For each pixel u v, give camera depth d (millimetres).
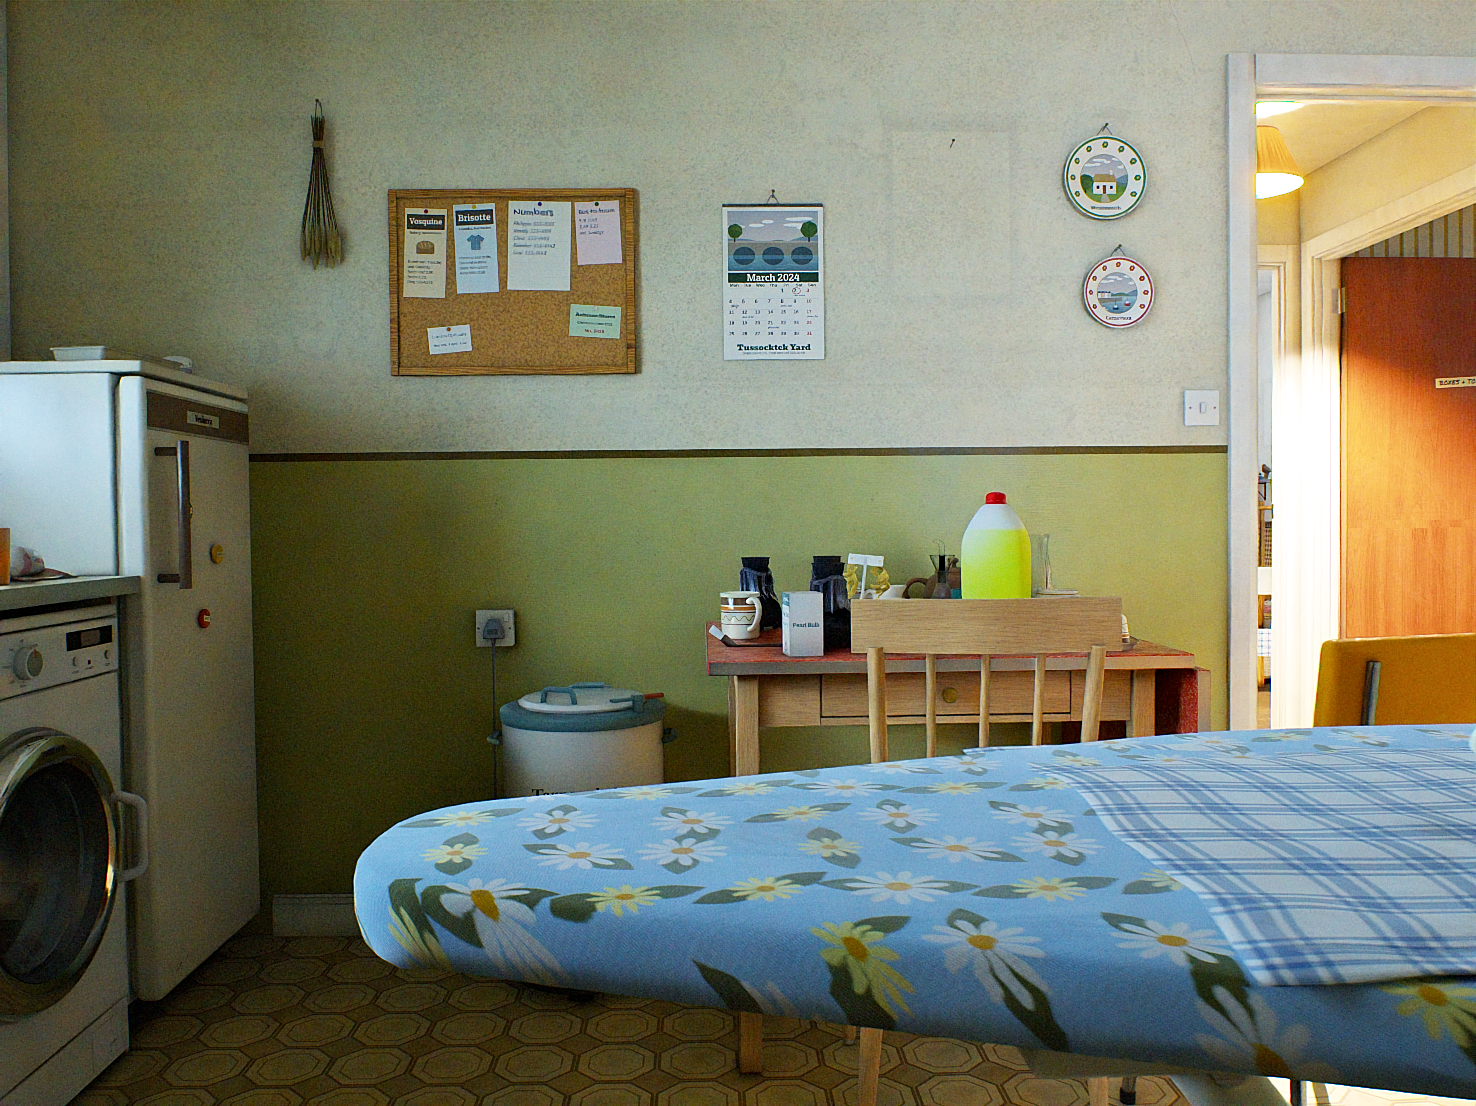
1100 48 2710
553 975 340
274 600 2697
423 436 2695
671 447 2711
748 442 2715
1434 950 287
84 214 2660
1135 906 329
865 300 2713
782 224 2698
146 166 2661
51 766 1789
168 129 2660
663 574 2719
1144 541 2746
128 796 1982
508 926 344
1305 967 280
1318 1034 275
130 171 2660
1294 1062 277
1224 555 2752
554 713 2340
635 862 378
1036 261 2720
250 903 2543
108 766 2037
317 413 2687
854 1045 2121
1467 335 4548
